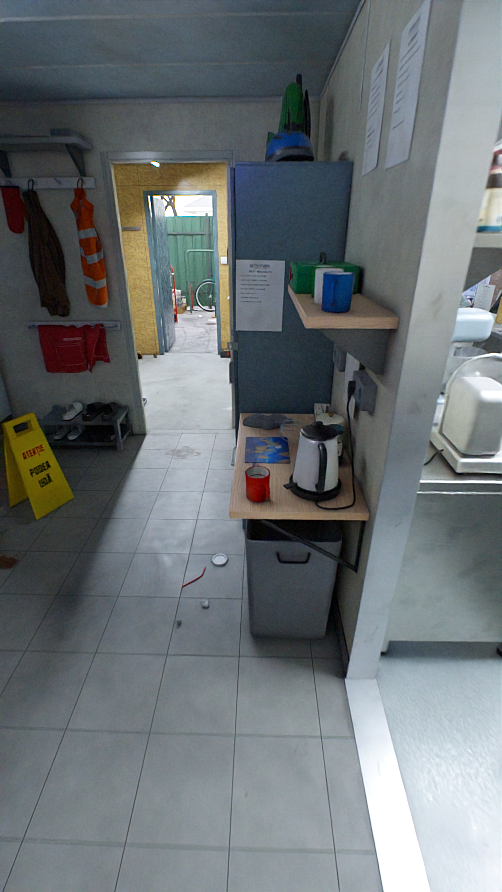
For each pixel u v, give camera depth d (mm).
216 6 1464
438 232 864
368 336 1116
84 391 3361
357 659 1525
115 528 2403
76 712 1473
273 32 1658
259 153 2578
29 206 2621
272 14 1514
